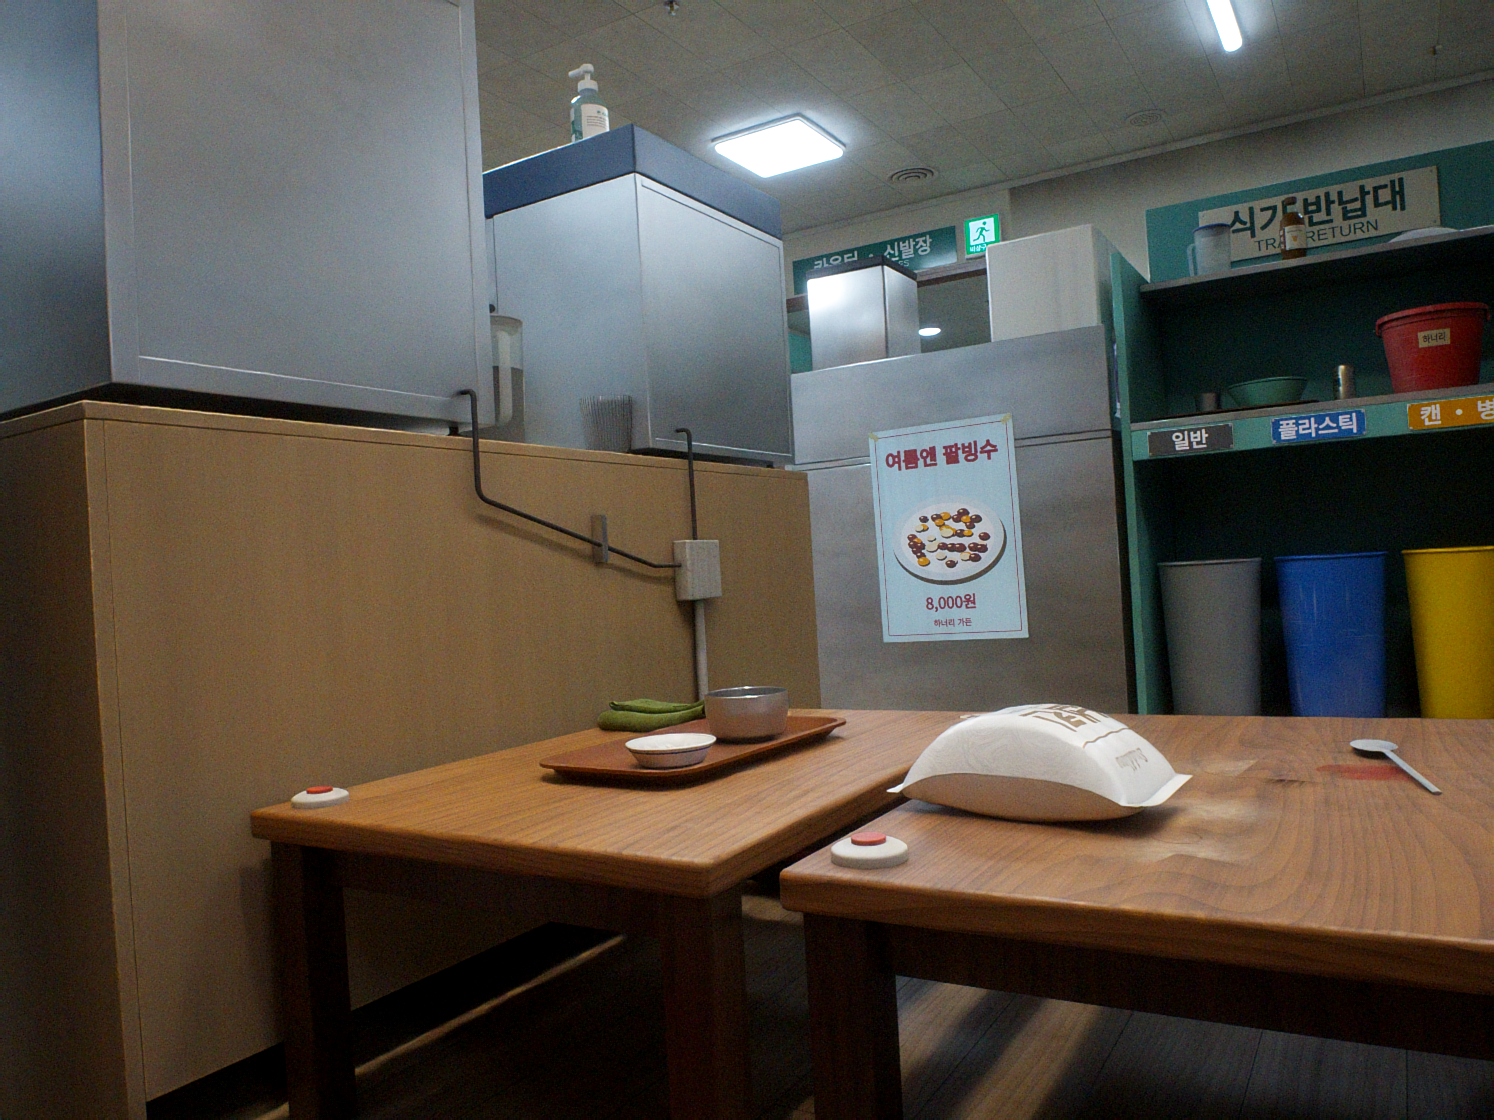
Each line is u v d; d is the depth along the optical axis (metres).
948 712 1.500
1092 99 5.103
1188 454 2.651
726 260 2.018
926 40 4.433
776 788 1.049
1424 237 2.573
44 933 1.064
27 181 1.101
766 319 2.136
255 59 1.176
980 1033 1.221
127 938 1.003
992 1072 1.125
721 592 1.867
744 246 2.077
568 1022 1.319
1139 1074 1.099
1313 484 2.977
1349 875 0.668
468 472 1.412
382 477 1.291
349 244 1.274
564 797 1.064
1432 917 0.584
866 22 4.257
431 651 1.343
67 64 1.055
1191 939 0.619
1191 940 0.619
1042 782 0.833
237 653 1.117
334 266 1.255
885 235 6.568
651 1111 1.085
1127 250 5.833
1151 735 1.217
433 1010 1.379
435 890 1.002
